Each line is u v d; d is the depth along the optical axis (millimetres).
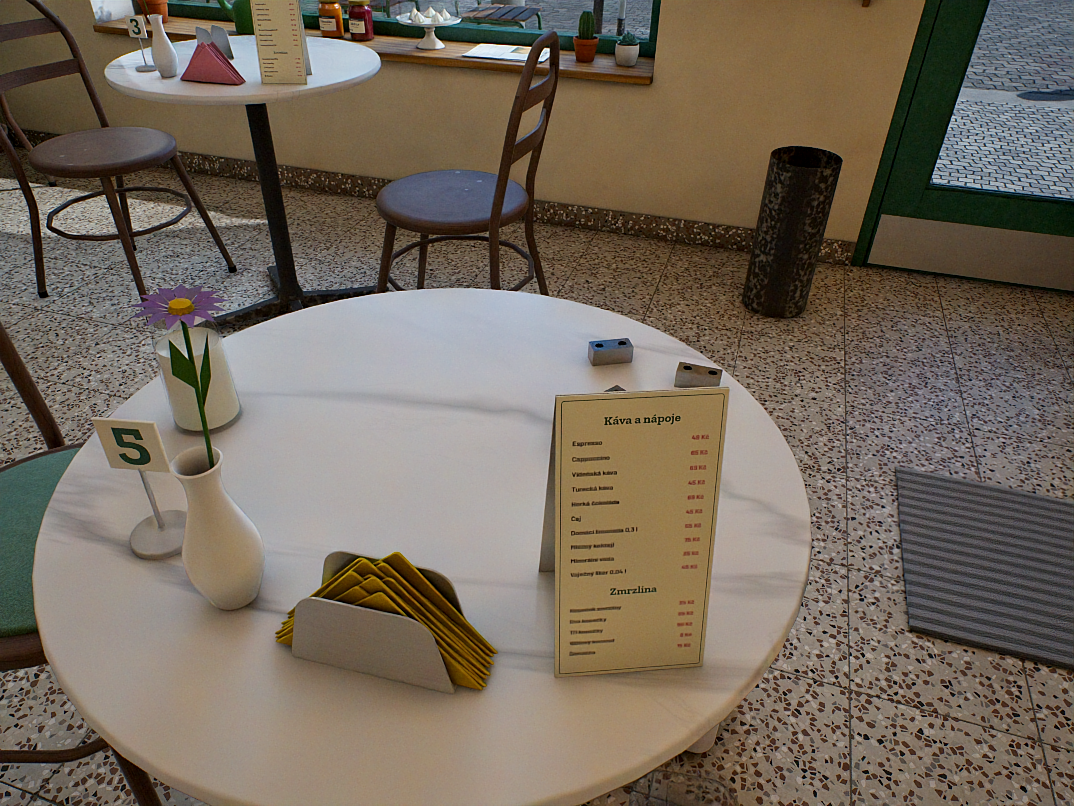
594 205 2940
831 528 1694
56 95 3456
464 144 2970
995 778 1245
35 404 1165
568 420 461
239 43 2181
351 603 509
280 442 741
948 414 2042
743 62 2510
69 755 989
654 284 2628
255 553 558
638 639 529
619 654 533
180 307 441
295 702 518
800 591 601
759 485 699
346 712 512
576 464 473
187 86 1797
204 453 529
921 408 2063
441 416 777
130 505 668
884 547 1650
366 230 2962
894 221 2633
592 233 2967
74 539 635
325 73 1917
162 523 630
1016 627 1478
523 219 3060
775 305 2423
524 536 644
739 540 643
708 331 2377
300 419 770
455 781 475
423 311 951
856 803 1208
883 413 2042
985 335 2377
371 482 696
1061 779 1245
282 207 2232
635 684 532
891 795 1219
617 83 2669
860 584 1566
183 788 477
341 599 509
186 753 488
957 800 1215
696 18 2483
